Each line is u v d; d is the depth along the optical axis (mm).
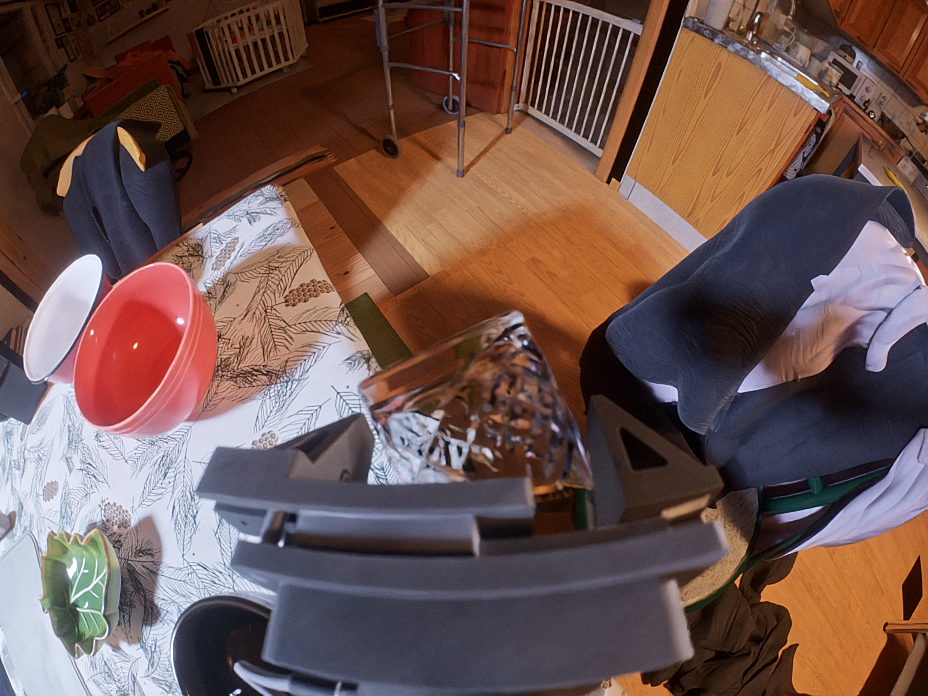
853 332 278
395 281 1235
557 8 1636
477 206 1438
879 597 633
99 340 201
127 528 186
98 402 184
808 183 263
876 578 685
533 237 1370
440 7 871
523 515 67
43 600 97
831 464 349
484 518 68
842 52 1074
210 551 194
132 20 1675
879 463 308
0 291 457
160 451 223
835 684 479
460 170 1493
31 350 182
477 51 1543
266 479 73
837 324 272
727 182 1069
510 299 1224
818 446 368
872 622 580
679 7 754
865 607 631
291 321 285
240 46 1783
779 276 308
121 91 1344
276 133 1735
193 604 123
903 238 203
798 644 621
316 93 2004
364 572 56
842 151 1462
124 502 195
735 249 338
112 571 143
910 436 223
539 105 1959
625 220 1467
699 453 496
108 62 1658
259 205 353
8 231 587
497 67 1562
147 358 248
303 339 277
